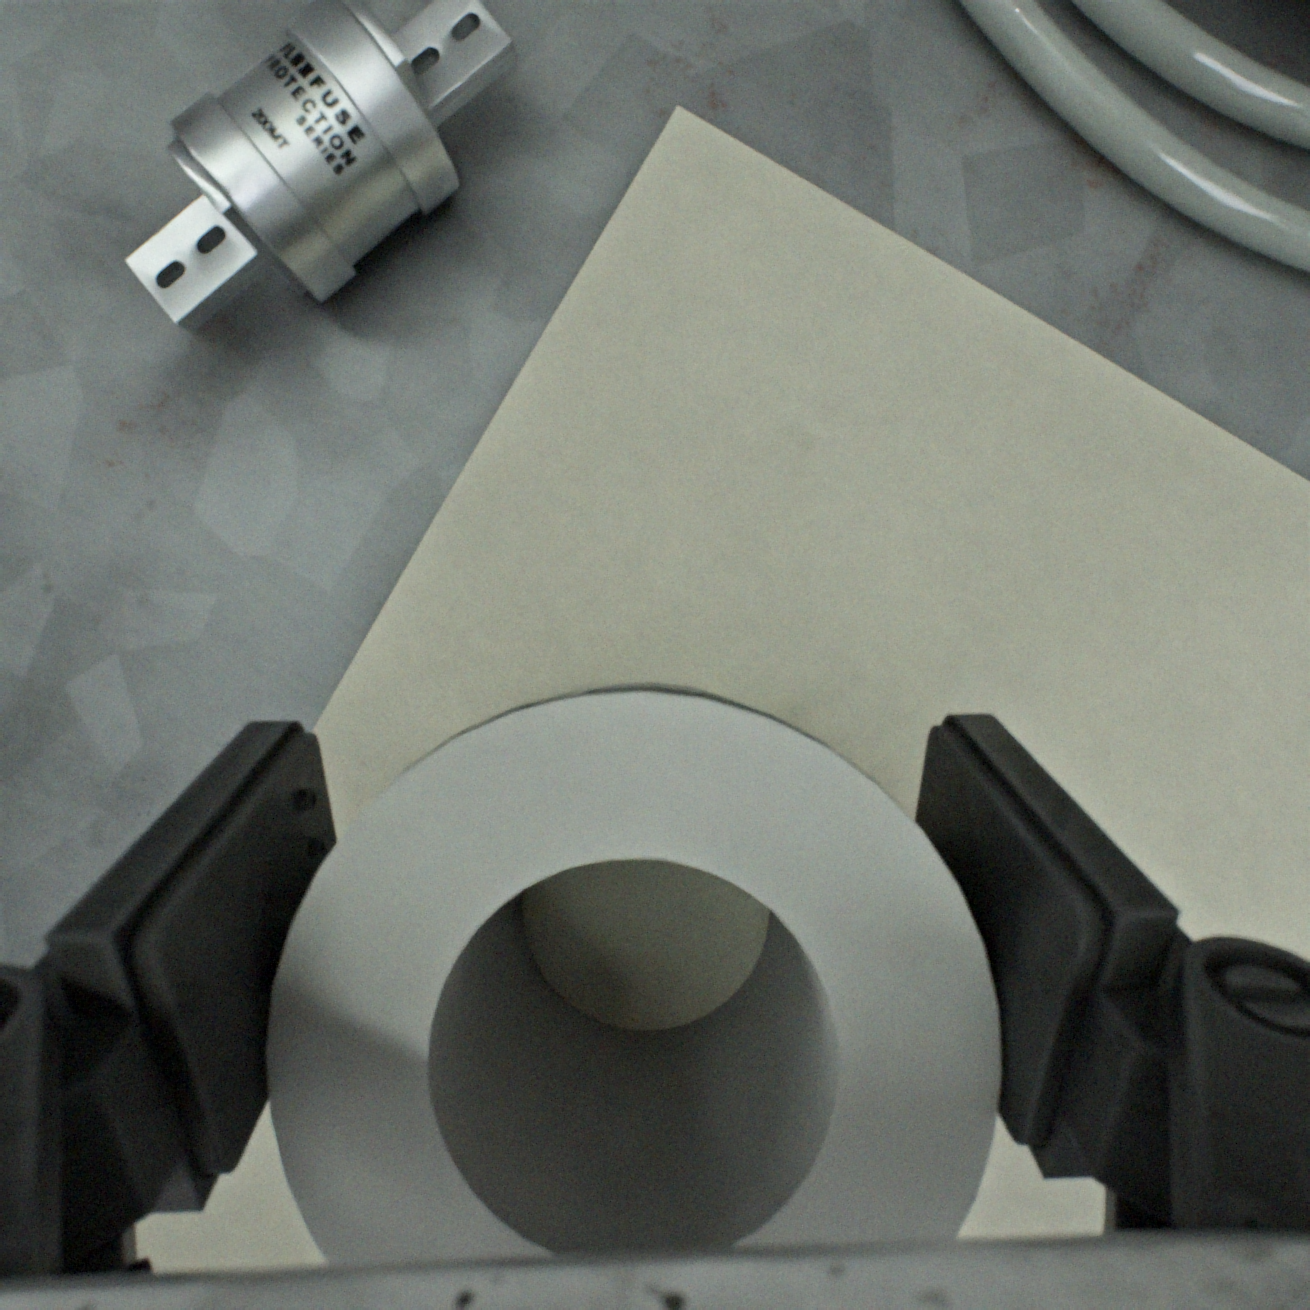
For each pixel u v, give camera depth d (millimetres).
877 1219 81
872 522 136
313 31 108
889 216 137
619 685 114
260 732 91
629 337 136
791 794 81
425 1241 81
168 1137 68
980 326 136
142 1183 64
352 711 136
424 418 136
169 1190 72
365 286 136
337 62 107
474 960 100
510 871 80
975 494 136
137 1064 64
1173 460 136
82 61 136
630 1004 136
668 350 136
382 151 114
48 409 136
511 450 136
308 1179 80
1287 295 137
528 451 136
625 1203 91
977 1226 136
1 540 136
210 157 107
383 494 136
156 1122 66
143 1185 64
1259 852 136
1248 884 136
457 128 136
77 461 136
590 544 136
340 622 136
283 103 109
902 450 136
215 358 136
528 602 136
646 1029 136
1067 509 136
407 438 136
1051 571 136
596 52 136
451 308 136
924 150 137
